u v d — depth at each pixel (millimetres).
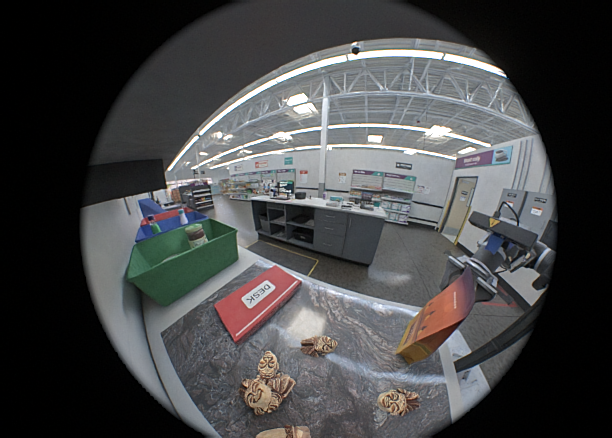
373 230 1480
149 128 53
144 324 125
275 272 402
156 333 124
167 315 179
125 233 238
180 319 187
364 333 237
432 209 3399
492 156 1193
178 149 137
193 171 4750
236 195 7520
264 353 182
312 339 218
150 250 277
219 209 4748
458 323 92
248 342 197
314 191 5102
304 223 2073
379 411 81
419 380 112
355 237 1618
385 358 173
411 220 3862
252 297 293
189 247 446
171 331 149
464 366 192
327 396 116
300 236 2206
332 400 109
